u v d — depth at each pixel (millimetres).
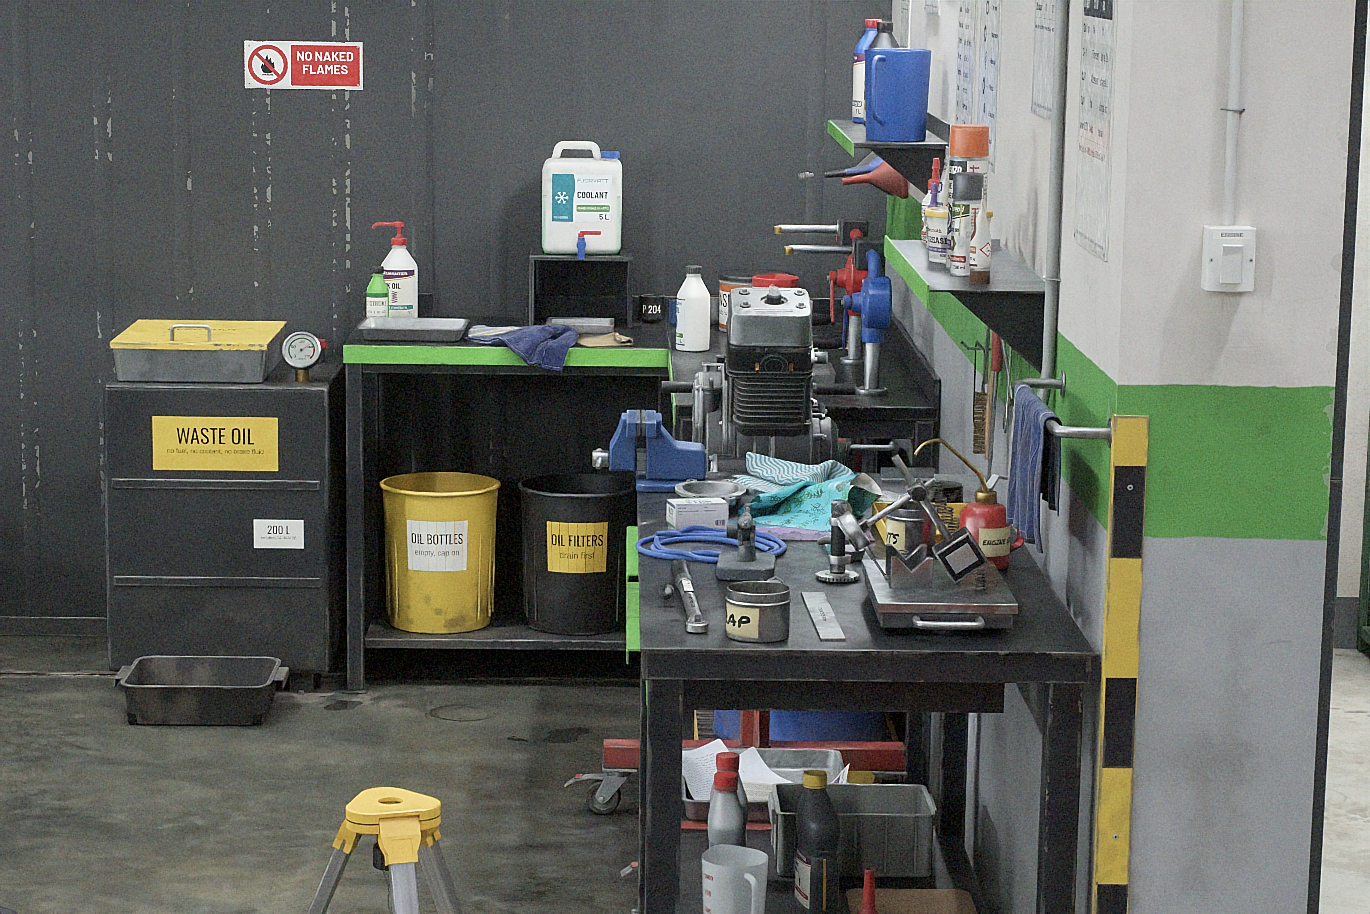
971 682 4179
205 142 7629
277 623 7245
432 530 7324
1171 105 4018
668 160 7660
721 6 7594
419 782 6542
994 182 5465
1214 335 4074
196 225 7666
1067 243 4558
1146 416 4089
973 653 4166
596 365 7176
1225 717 4169
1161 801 4188
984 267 4740
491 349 7164
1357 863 6064
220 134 7626
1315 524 4123
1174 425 4095
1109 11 4159
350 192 7659
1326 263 4059
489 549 7425
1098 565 4228
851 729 6514
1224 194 4029
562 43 7602
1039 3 4865
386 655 7685
